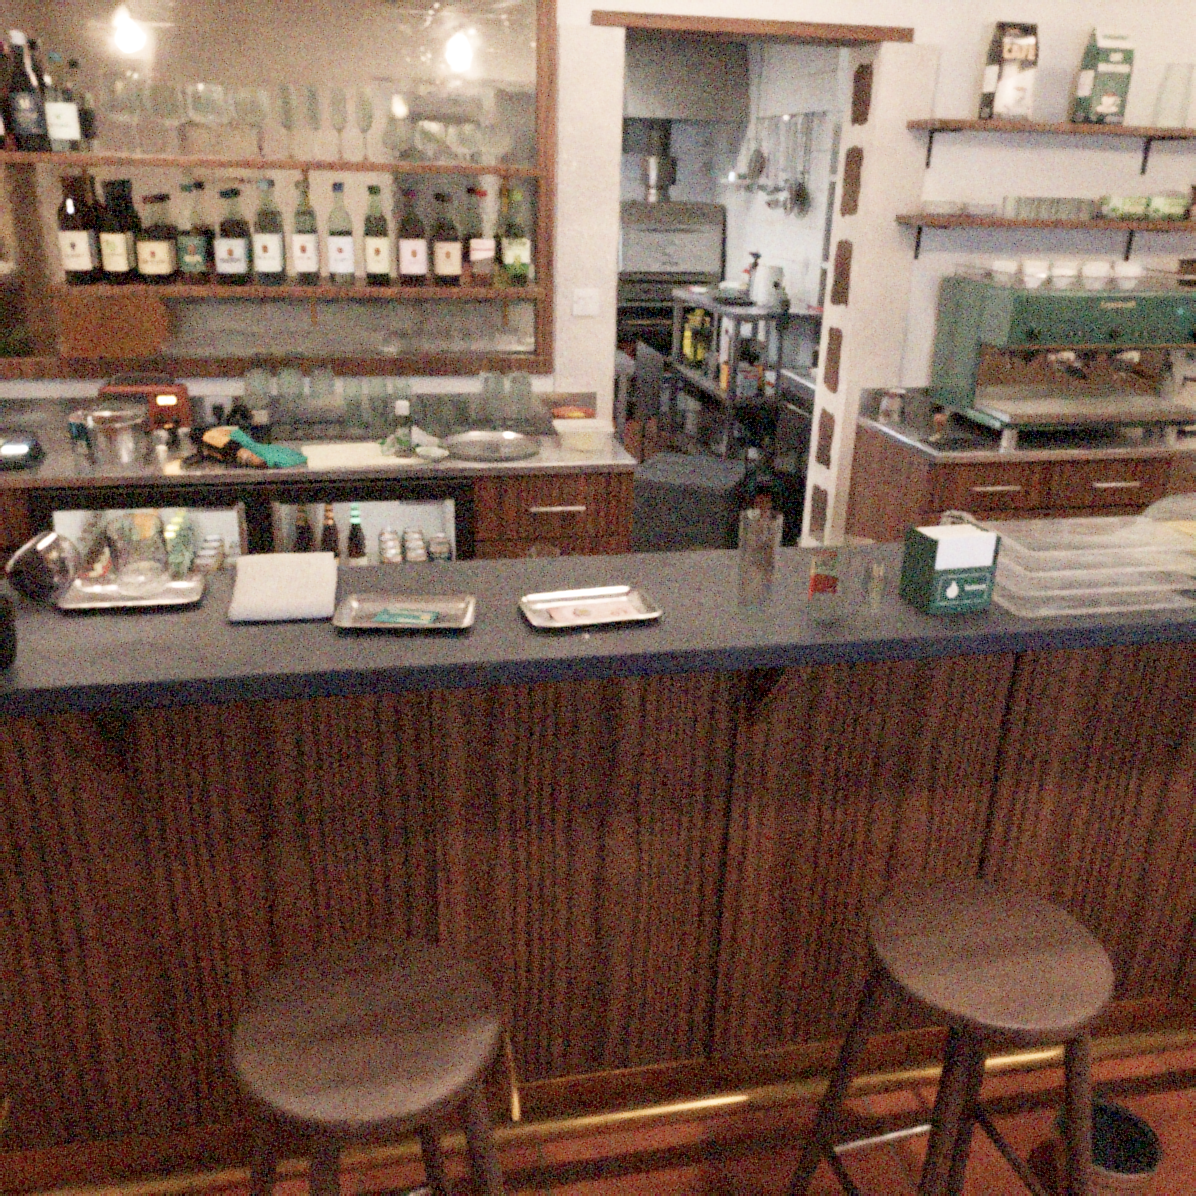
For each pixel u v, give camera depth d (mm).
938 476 3628
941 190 3905
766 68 7031
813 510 4405
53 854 1728
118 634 1569
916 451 3703
